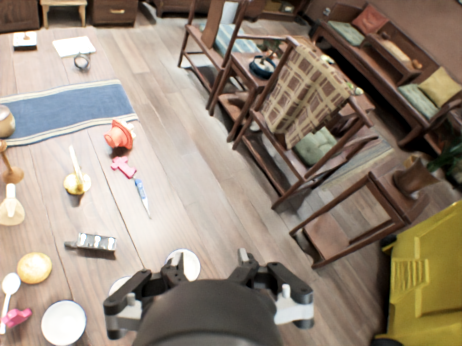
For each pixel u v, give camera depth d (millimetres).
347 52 3234
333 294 1655
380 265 1925
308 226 1692
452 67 2897
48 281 583
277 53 2456
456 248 1337
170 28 2760
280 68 1473
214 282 130
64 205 696
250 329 97
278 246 1720
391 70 3257
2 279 546
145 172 841
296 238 1804
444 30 2838
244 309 111
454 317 1095
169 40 2622
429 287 1372
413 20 3093
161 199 807
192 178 1787
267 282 209
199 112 2175
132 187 796
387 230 1214
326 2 3977
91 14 2286
